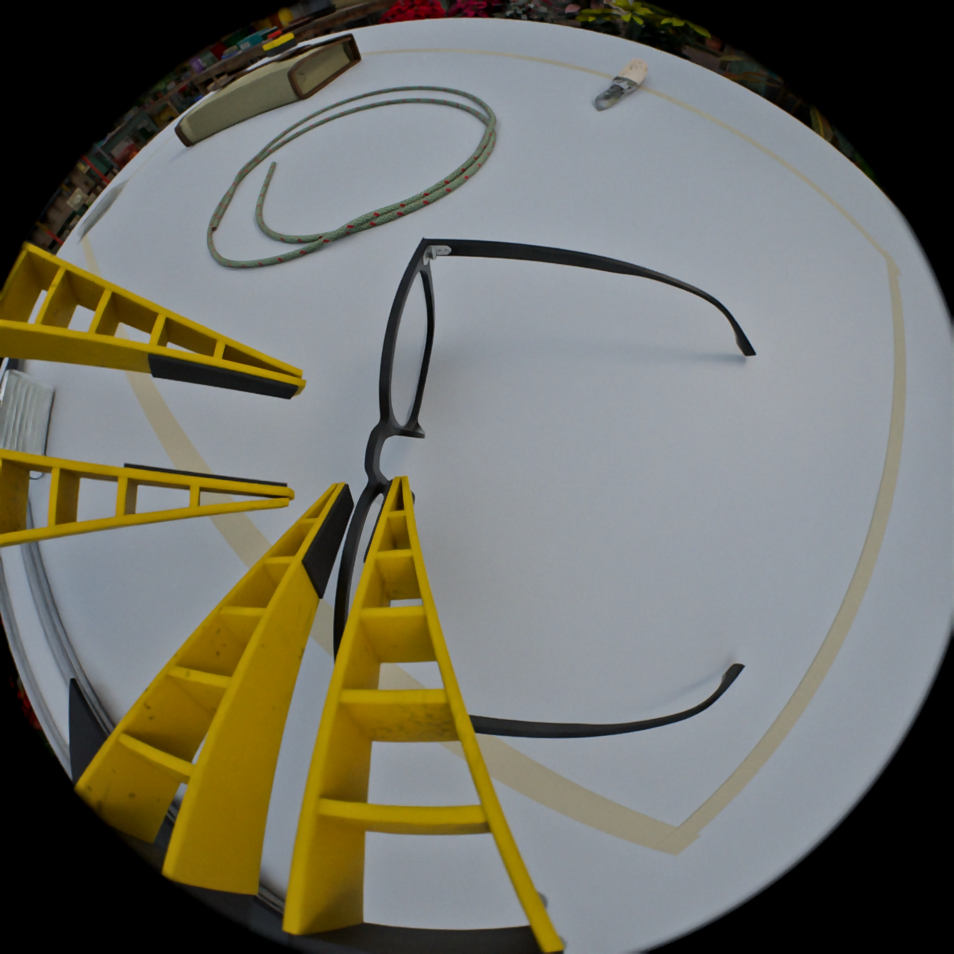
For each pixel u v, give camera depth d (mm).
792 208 139
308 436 142
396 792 114
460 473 133
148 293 183
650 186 149
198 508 55
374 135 181
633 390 131
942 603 81
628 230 144
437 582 127
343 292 153
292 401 146
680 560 119
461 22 264
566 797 106
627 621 118
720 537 118
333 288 154
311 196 173
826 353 122
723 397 126
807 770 87
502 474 131
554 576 123
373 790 114
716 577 116
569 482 128
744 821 88
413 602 127
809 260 132
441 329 143
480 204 155
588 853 98
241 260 170
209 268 174
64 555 157
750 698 104
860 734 82
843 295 125
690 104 168
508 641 121
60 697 140
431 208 158
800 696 99
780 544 114
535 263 145
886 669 87
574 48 205
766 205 141
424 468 134
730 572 115
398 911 96
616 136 160
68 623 148
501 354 139
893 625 92
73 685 112
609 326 136
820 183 142
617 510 124
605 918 82
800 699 98
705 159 151
